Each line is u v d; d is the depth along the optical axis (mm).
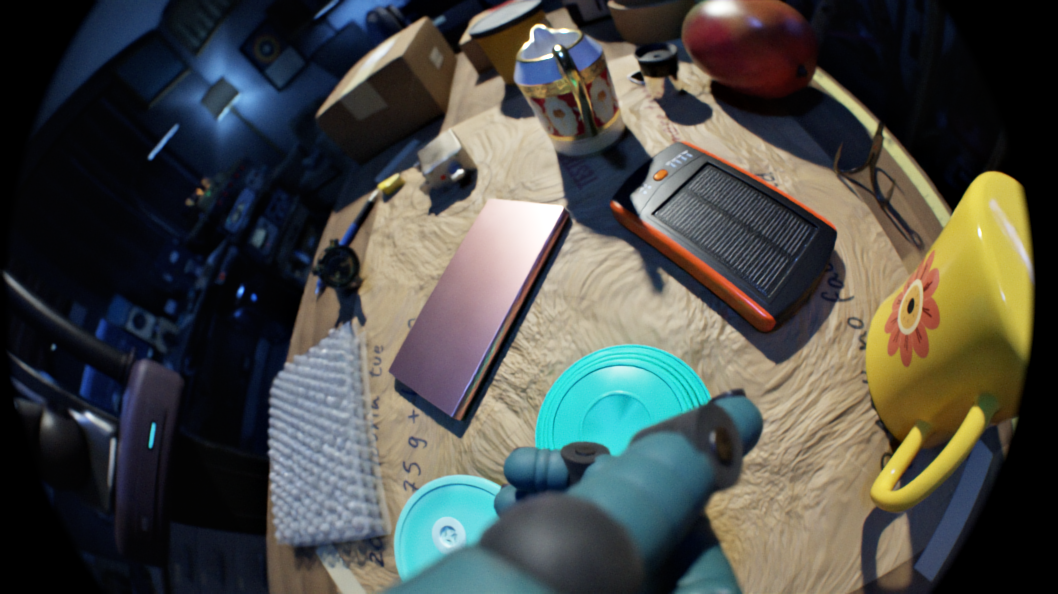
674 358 154
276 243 1806
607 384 148
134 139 1114
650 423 131
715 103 224
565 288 207
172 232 1387
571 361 183
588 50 187
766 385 131
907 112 782
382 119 402
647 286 184
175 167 1453
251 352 1938
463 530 140
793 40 137
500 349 206
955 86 400
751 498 111
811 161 165
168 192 1426
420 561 139
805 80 160
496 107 360
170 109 1408
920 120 539
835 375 115
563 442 143
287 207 1947
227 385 1689
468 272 234
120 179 1071
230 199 1969
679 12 263
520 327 208
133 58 939
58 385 165
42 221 493
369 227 352
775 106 197
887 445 84
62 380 587
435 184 305
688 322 164
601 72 198
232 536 963
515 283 212
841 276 131
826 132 167
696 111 229
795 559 85
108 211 988
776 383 129
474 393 194
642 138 239
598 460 83
